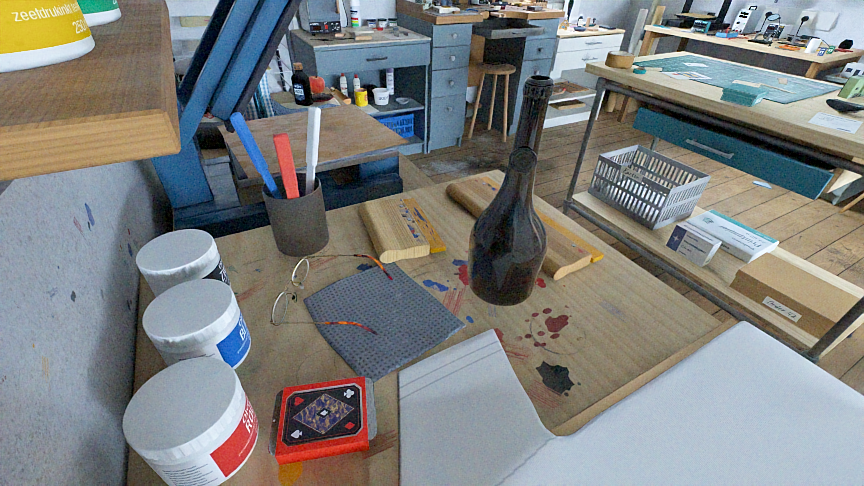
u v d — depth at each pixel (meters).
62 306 0.341
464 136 3.241
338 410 0.386
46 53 0.182
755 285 1.427
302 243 0.587
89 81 0.168
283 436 0.364
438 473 0.348
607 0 3.694
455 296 0.544
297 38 2.430
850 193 2.541
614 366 0.459
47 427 0.273
